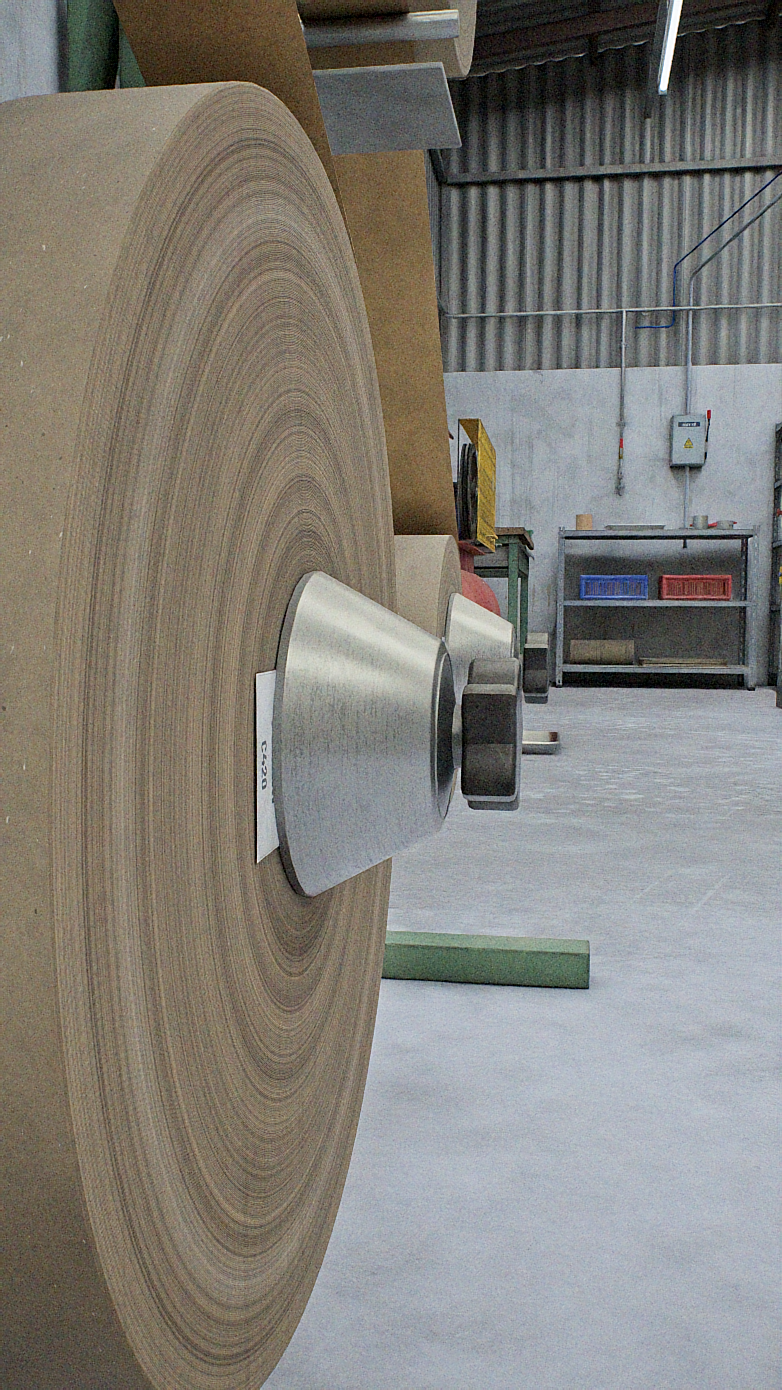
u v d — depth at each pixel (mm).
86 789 275
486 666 499
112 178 311
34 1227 284
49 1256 289
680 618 7183
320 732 446
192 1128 359
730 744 3943
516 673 495
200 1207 368
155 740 321
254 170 408
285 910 471
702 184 6969
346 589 496
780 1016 1293
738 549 7096
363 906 653
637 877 1965
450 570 1081
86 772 275
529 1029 1249
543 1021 1273
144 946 315
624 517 7188
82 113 349
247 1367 426
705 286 7006
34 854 257
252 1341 433
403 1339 717
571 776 3162
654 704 5625
